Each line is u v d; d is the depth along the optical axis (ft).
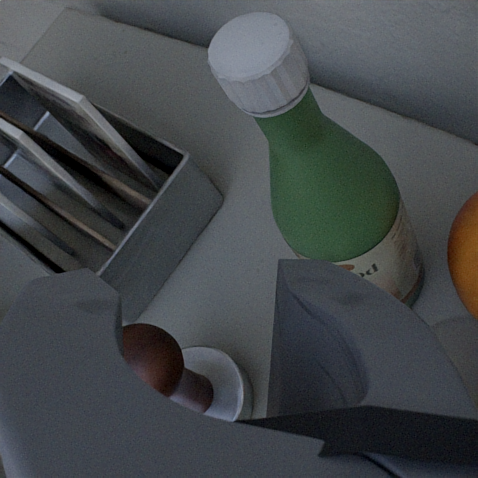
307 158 0.865
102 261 1.500
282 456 0.340
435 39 1.256
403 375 0.401
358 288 0.523
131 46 1.770
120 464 0.330
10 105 1.665
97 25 1.857
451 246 1.077
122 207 1.541
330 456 0.341
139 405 0.371
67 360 0.407
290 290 0.521
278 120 0.798
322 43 1.509
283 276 0.561
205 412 1.232
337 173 0.891
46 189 1.647
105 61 1.781
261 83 0.725
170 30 1.893
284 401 0.558
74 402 0.370
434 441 0.341
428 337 0.440
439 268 1.248
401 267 1.093
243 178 1.478
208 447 0.344
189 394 1.170
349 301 0.494
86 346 0.423
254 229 1.417
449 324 1.200
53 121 1.736
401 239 1.045
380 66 1.451
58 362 0.405
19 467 0.327
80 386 0.383
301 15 1.459
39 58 1.887
